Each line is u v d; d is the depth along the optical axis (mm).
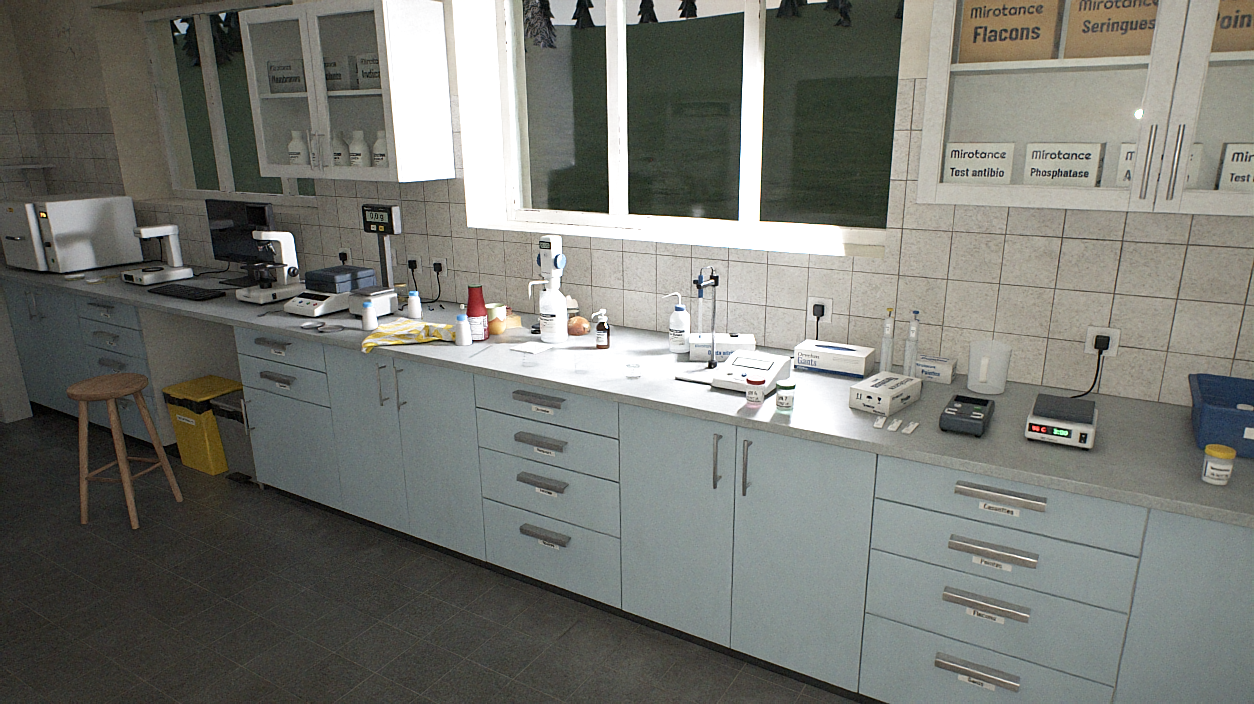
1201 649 1776
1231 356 2143
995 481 1921
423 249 3639
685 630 2546
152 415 4038
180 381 4111
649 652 2614
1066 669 1943
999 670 2033
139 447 4335
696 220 3168
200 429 3901
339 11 3111
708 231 3152
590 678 2494
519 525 2828
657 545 2520
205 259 4578
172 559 3206
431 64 3226
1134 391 2284
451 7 3219
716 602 2453
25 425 4673
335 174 3353
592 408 2522
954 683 2106
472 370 2676
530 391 2643
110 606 2895
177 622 2797
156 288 3909
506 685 2467
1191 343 2183
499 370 2612
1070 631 1916
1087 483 1760
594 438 2548
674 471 2415
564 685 2464
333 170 3354
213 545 3310
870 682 2239
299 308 3366
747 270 2822
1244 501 1670
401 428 3037
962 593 2017
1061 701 1969
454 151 3398
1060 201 1985
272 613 2844
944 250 2460
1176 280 2166
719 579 2426
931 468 1996
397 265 3747
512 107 3524
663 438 2406
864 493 2107
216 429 3935
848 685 2279
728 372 2410
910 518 2057
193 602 2914
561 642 2669
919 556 2070
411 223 3638
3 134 5109
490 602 2896
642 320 3108
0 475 4001
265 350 3380
